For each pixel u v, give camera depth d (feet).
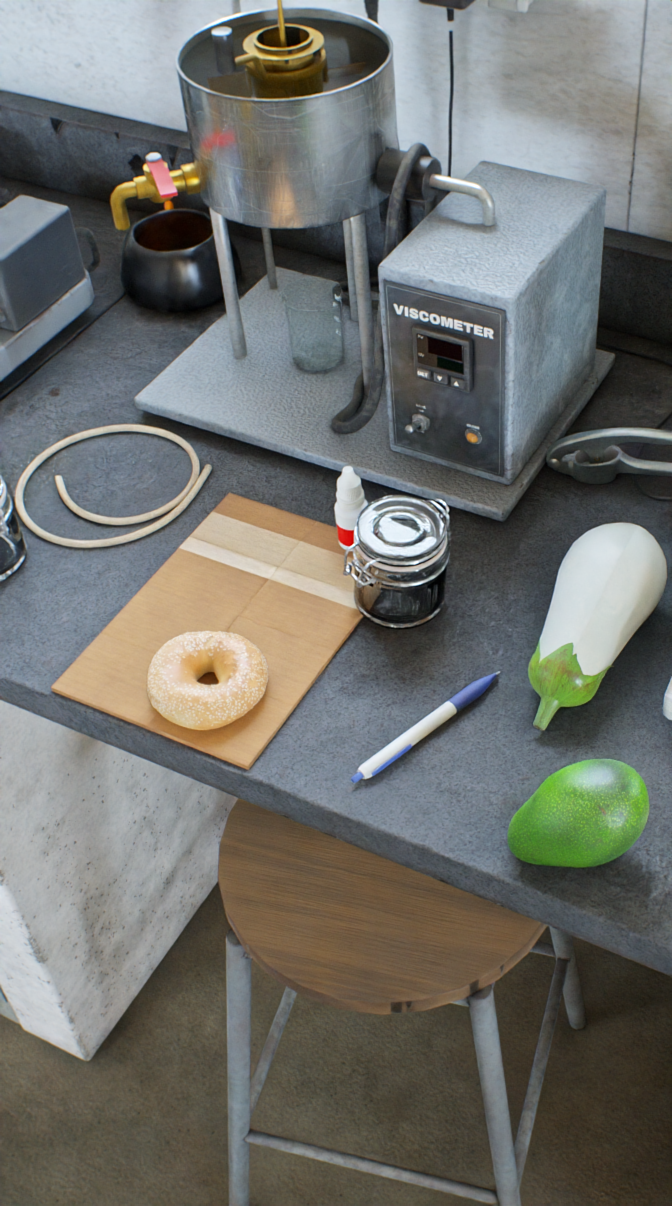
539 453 3.713
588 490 3.701
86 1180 5.227
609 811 2.673
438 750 3.090
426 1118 5.366
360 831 2.986
